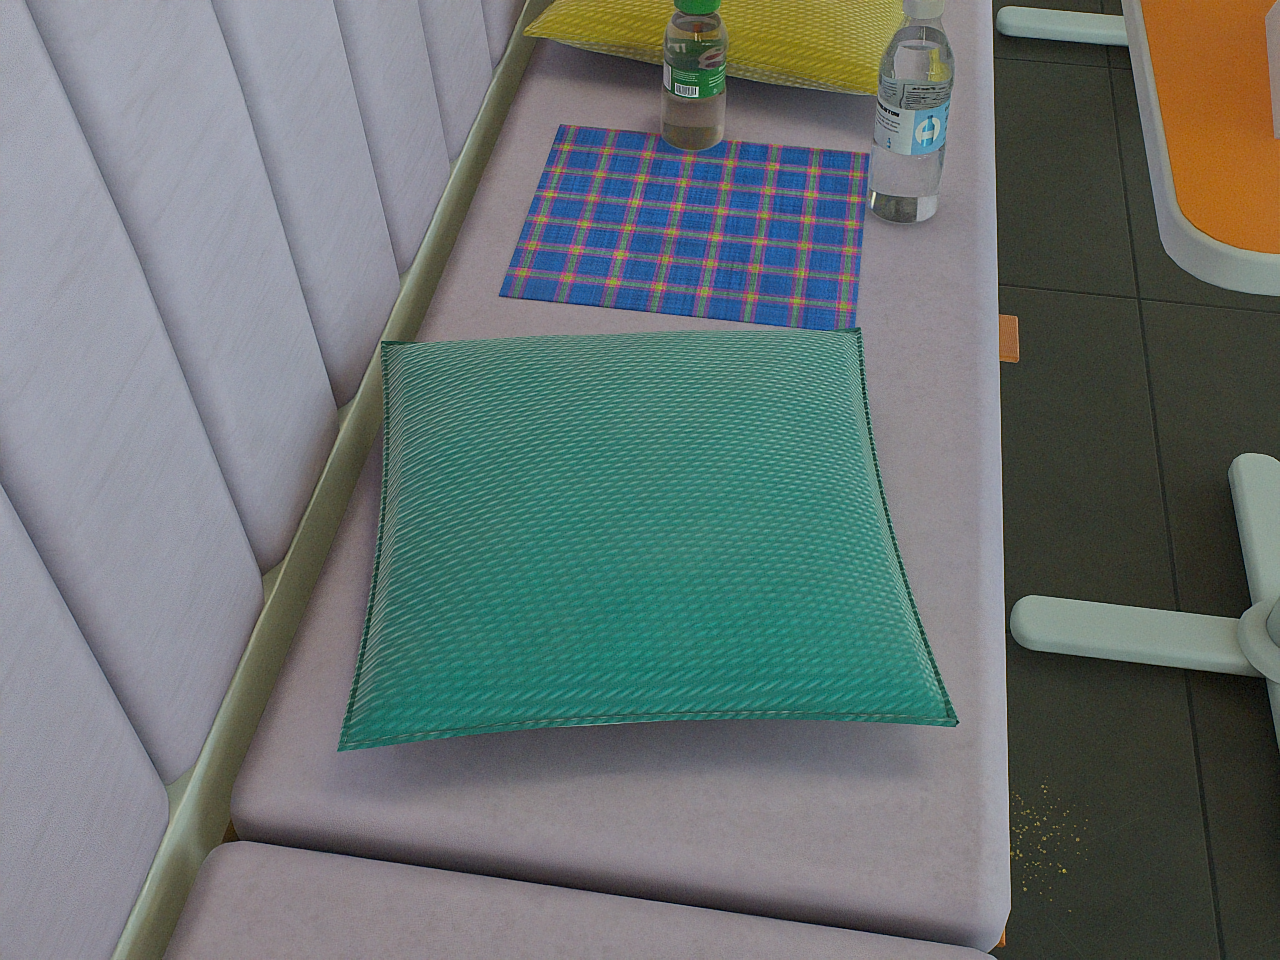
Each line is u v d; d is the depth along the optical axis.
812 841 0.869
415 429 0.997
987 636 0.981
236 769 0.971
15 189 0.669
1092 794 1.425
